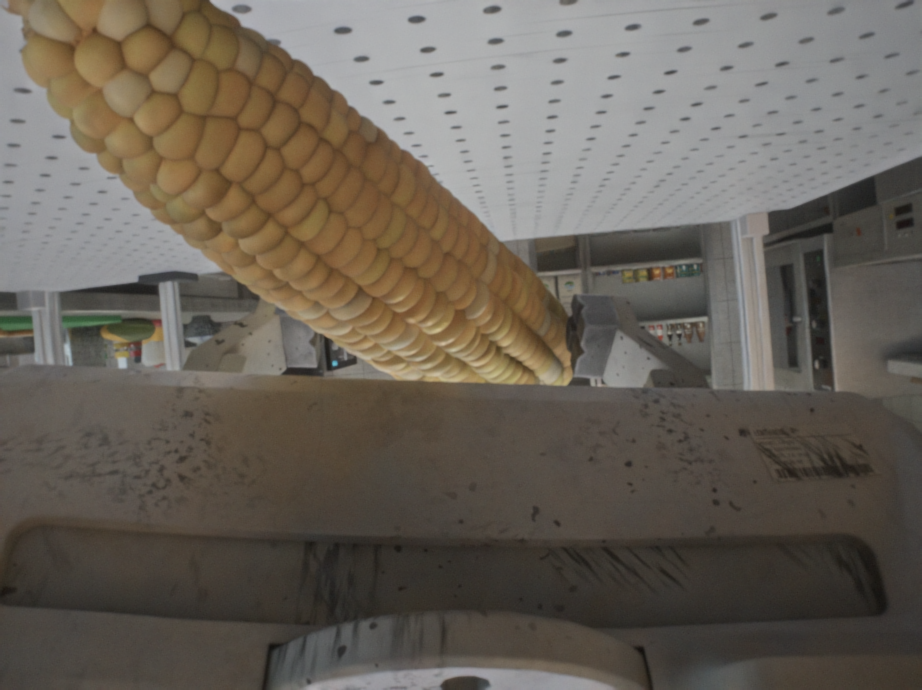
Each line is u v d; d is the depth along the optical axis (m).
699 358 5.282
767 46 0.241
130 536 0.097
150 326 1.554
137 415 0.114
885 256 2.080
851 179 0.572
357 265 0.119
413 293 0.131
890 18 0.219
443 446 0.114
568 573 0.098
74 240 0.522
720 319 3.623
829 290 2.520
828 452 0.118
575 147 0.386
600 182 0.501
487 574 0.097
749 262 0.777
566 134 0.356
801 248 2.758
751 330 0.779
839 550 0.103
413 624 0.075
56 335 0.896
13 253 0.548
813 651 0.078
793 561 0.102
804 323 2.787
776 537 0.103
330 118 0.109
